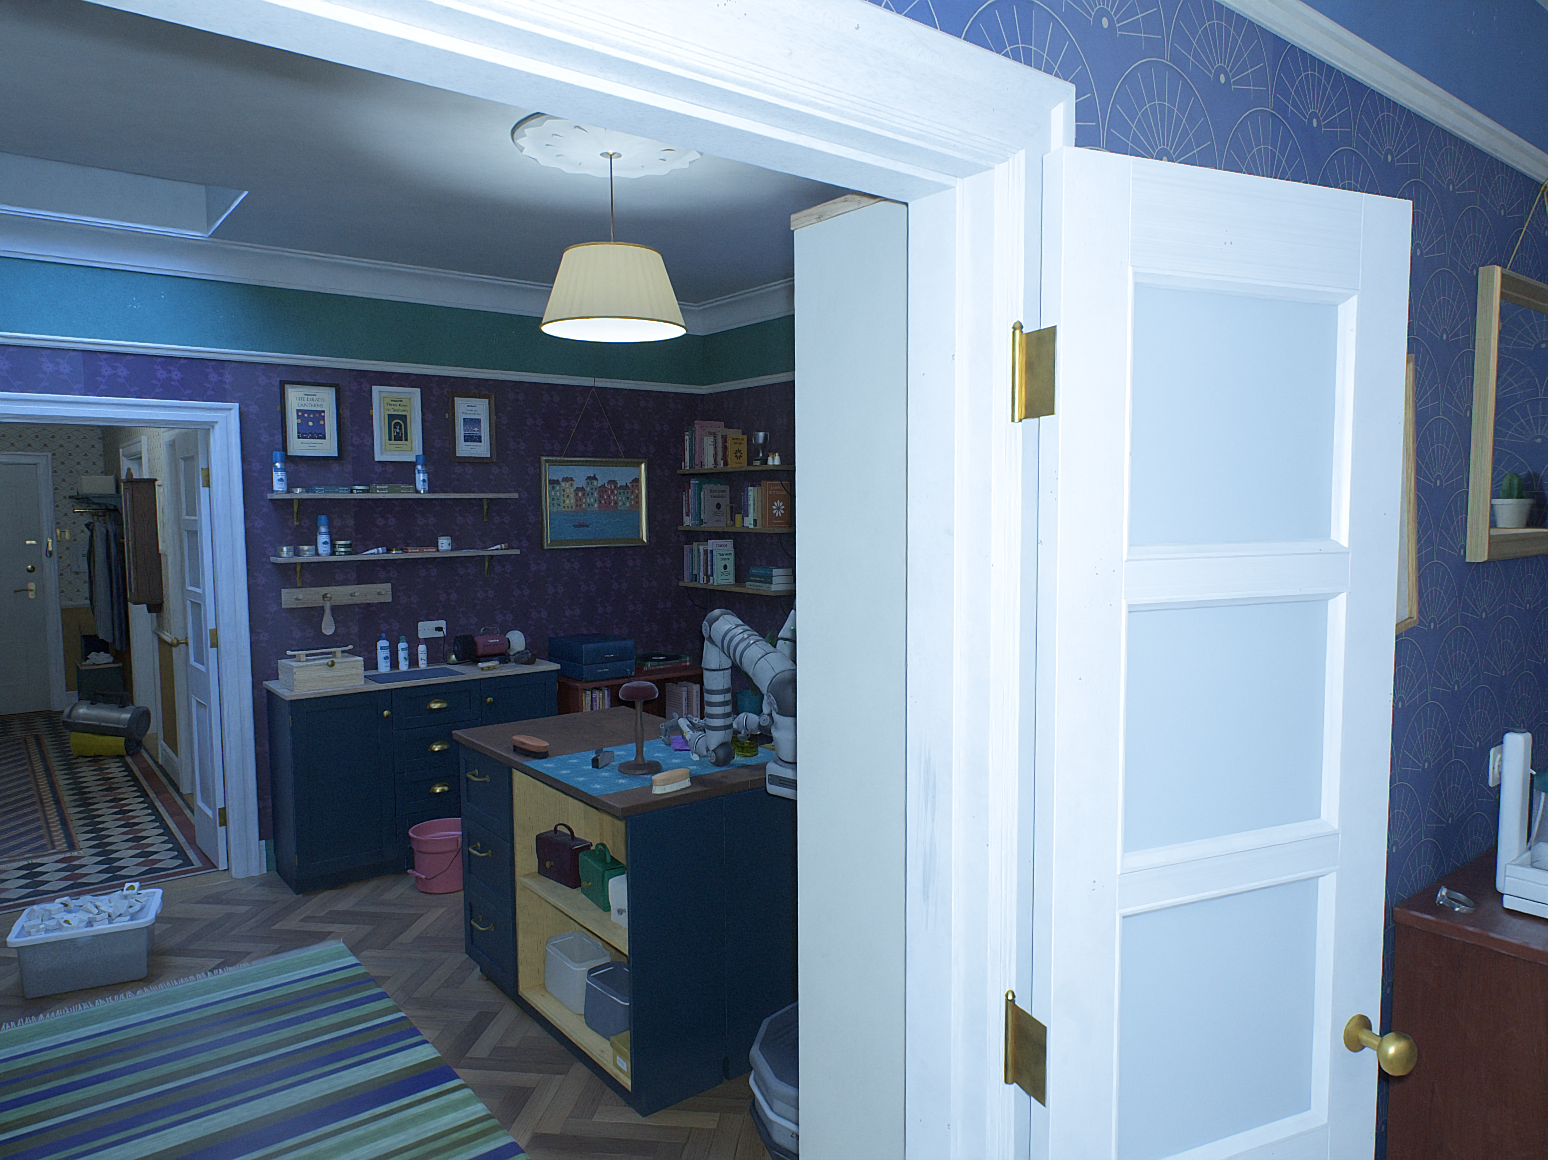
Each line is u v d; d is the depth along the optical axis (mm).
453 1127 2818
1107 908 1111
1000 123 1071
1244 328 1150
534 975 3441
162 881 4697
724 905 2991
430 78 834
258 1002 3535
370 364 4957
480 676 4920
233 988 3639
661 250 4680
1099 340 1055
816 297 1530
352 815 4609
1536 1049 1678
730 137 974
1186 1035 1189
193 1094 2985
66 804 5926
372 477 5010
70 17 2414
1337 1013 1267
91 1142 2763
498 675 4976
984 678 1155
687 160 3403
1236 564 1150
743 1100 2944
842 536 1513
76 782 6399
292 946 3994
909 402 1208
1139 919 1149
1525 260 2115
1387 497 1239
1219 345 1137
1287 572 1182
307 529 4840
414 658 5186
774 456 5429
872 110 971
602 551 5810
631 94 880
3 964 3855
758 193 3828
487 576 5397
